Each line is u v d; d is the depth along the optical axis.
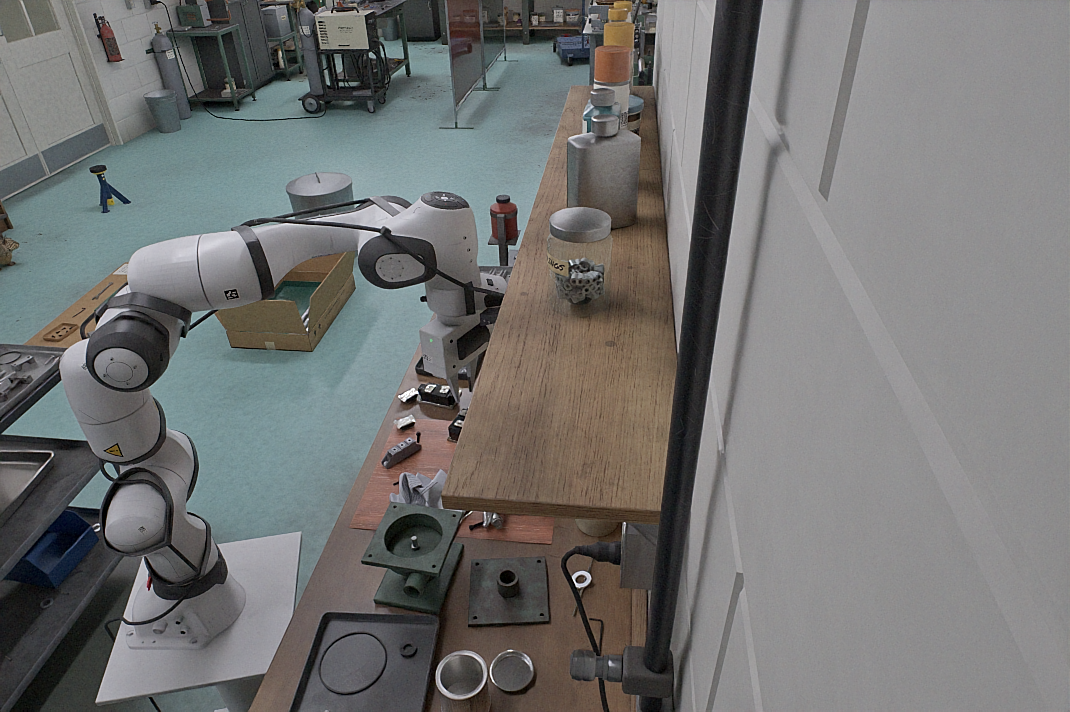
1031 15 0.122
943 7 0.157
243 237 0.978
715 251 0.370
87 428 1.051
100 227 4.882
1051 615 0.115
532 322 0.855
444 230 0.995
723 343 0.462
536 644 1.129
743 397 0.382
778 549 0.287
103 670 2.070
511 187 5.296
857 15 0.220
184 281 0.950
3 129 5.340
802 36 0.287
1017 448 0.121
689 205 0.736
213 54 7.600
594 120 0.997
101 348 0.928
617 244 1.031
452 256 1.016
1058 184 0.113
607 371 0.766
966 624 0.135
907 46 0.177
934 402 0.163
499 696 1.057
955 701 0.137
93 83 6.180
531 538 1.312
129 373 0.946
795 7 0.301
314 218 1.080
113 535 1.084
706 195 0.355
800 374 0.267
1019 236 0.124
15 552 1.807
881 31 0.196
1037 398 0.116
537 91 7.721
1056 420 0.111
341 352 3.476
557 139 1.459
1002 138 0.130
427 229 0.994
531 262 0.990
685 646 0.583
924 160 0.165
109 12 6.246
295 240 1.058
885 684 0.172
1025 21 0.124
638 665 0.599
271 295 1.020
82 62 6.080
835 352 0.226
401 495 1.362
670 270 0.963
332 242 1.088
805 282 0.266
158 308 0.950
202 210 5.087
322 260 3.952
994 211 0.132
